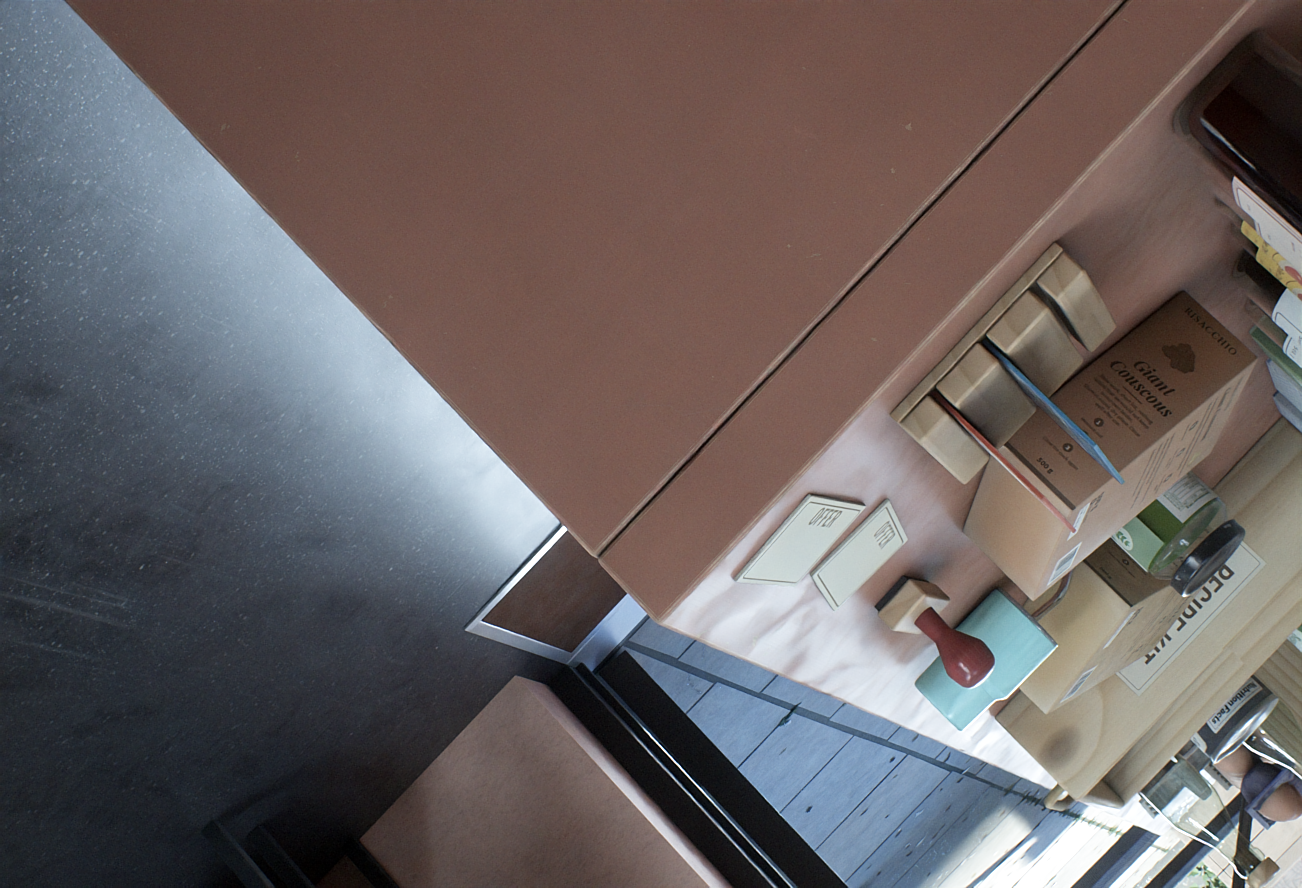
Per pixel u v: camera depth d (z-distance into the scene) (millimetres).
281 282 2935
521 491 3839
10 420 2741
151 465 3017
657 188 1348
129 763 3540
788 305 1318
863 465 1361
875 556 1486
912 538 1523
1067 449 1497
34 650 3129
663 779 4425
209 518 3209
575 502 1330
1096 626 1809
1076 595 1813
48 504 2915
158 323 2813
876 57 1328
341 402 3241
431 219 1378
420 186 1383
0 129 2390
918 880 8296
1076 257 1369
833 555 1428
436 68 1393
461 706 4291
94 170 2537
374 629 3812
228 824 3939
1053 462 1492
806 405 1307
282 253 2893
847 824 6982
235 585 3389
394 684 4017
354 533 3534
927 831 7834
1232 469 2016
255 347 2996
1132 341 1535
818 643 1539
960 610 1726
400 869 4363
